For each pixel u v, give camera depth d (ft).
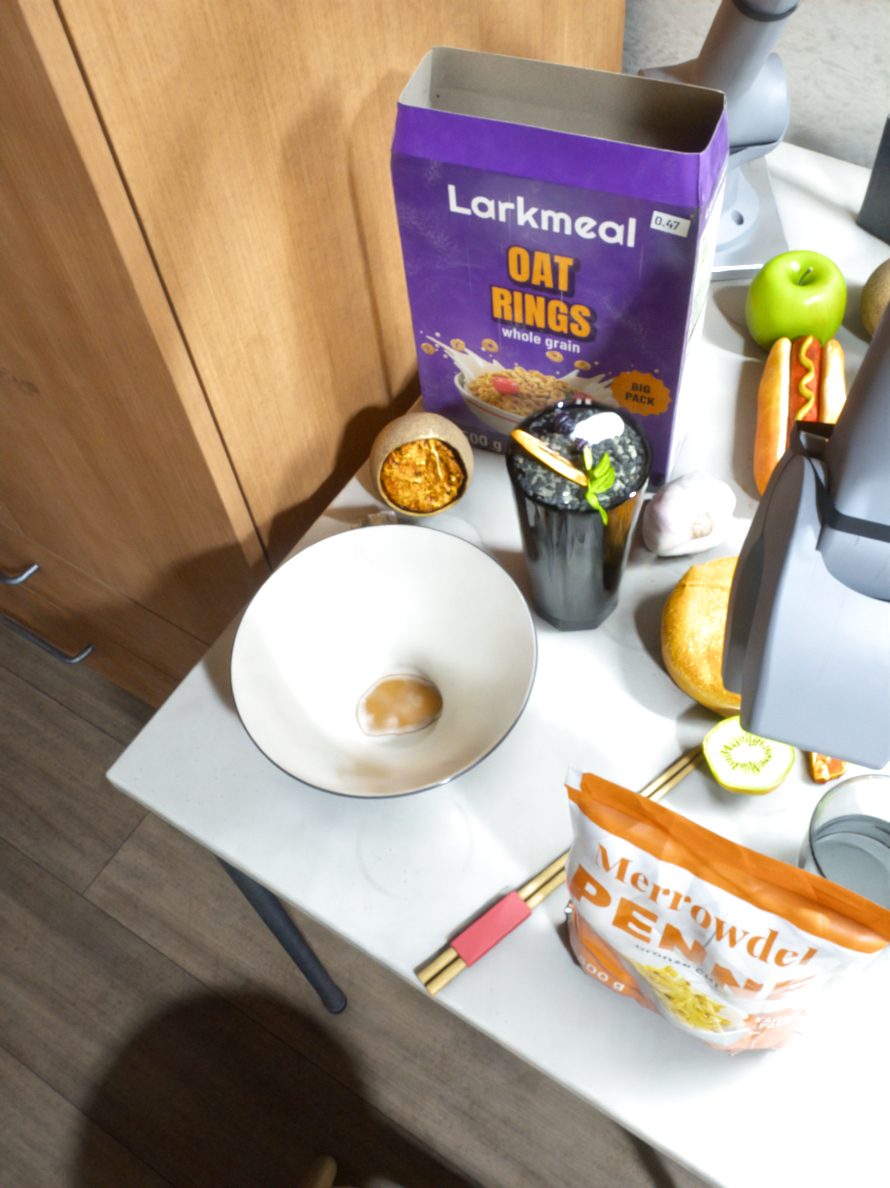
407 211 2.329
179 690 2.608
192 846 4.966
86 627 4.614
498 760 2.457
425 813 2.406
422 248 2.399
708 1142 2.039
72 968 4.726
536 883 2.290
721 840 1.598
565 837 2.355
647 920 1.767
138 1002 4.632
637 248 2.188
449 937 2.266
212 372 2.467
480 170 2.174
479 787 2.428
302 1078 4.431
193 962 4.700
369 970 4.628
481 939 2.231
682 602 2.456
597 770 2.427
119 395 2.595
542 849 2.346
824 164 3.378
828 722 1.572
